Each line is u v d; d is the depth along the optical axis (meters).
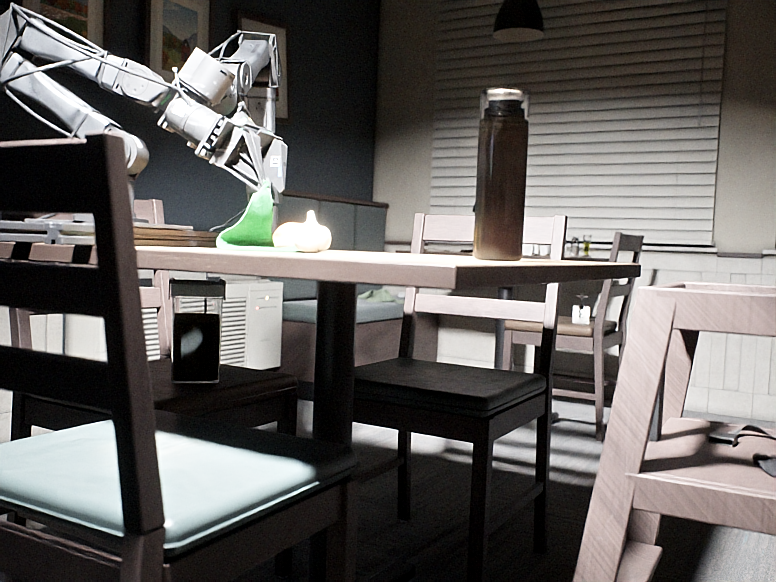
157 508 0.774
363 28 4.537
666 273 3.881
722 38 3.674
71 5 2.801
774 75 3.610
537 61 4.151
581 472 2.681
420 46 4.550
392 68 4.651
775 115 3.613
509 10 3.363
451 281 0.804
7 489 0.921
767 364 3.653
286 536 0.985
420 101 4.562
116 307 0.720
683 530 2.151
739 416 3.720
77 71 1.238
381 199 4.720
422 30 4.540
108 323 0.729
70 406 1.515
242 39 1.727
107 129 1.228
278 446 1.107
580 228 4.060
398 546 1.955
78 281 0.749
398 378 1.718
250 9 3.673
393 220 4.682
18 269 0.791
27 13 1.210
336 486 1.085
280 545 0.974
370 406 1.683
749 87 3.666
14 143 0.757
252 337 3.534
